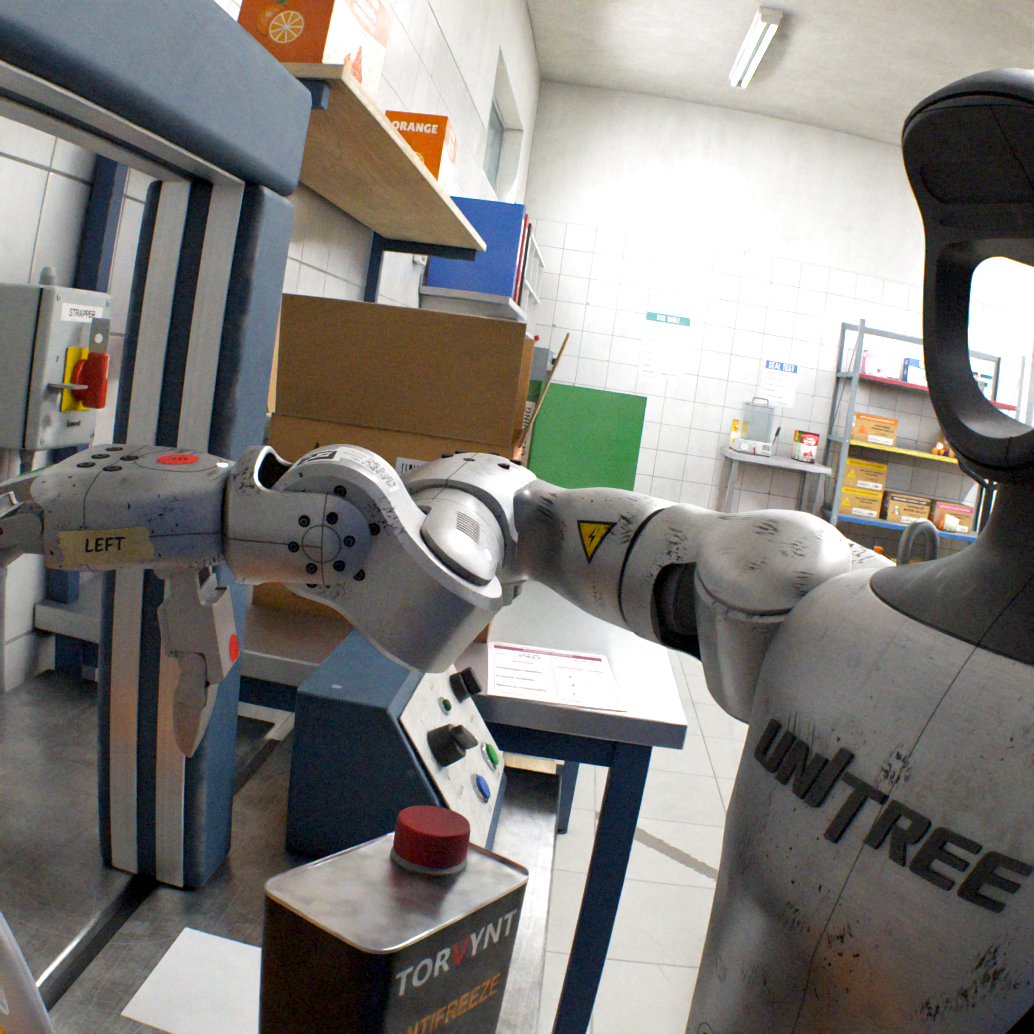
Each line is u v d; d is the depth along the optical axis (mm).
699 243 6422
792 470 6531
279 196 644
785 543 410
